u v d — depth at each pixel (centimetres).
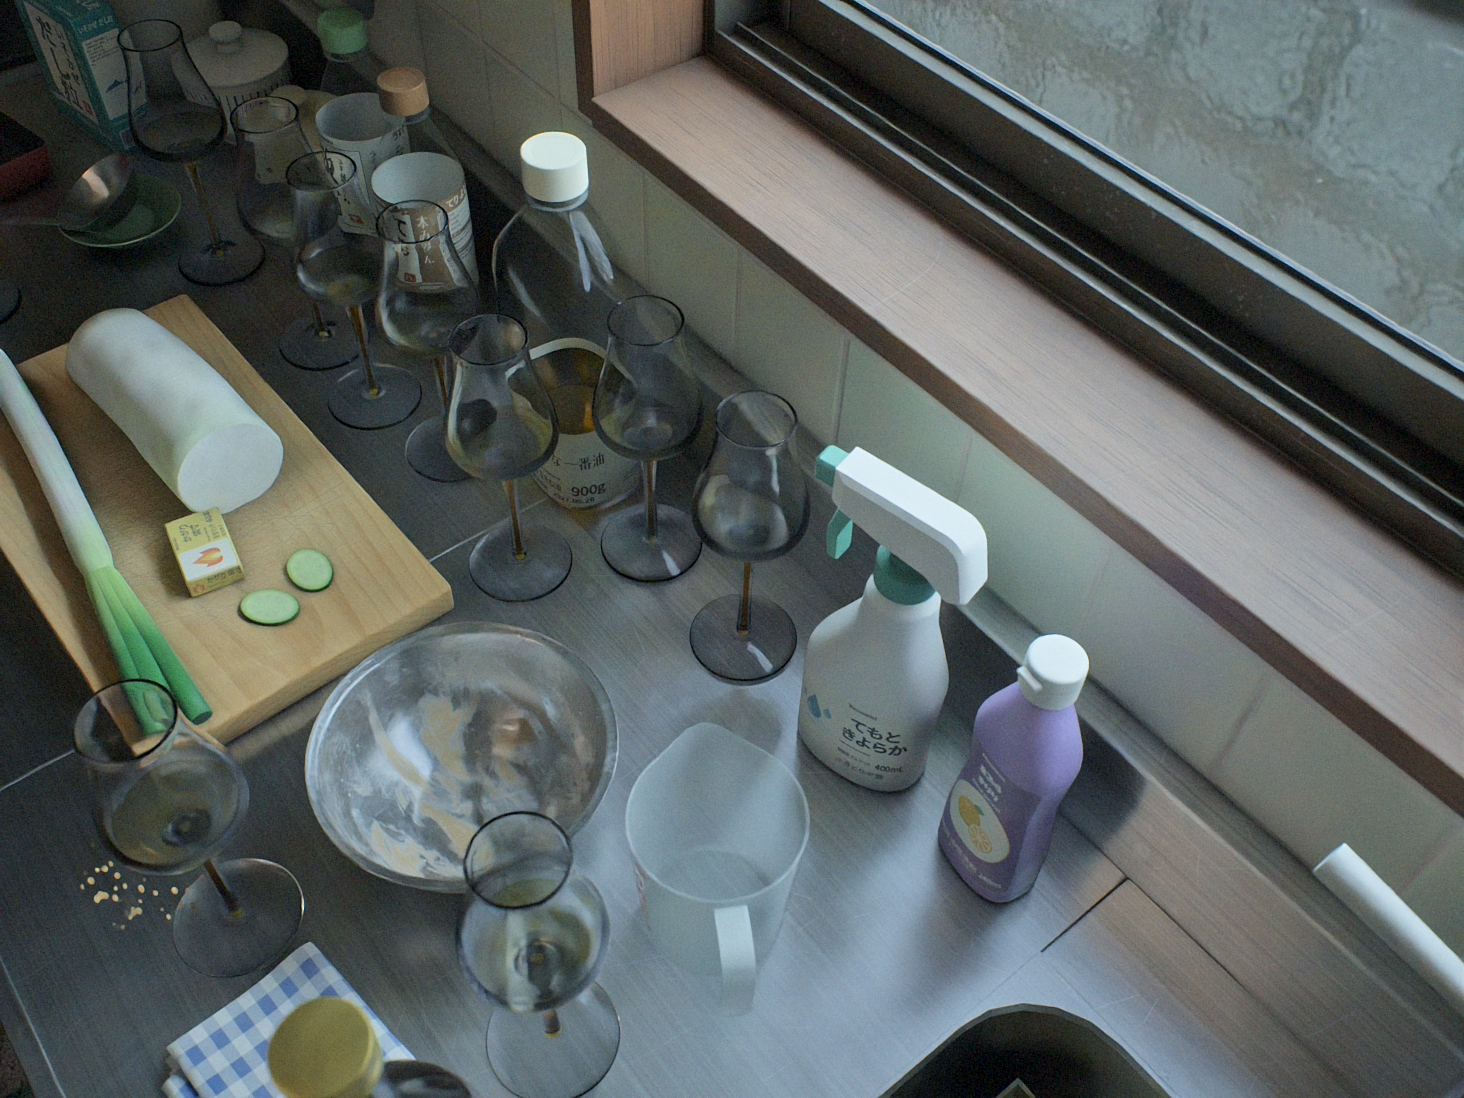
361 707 76.9
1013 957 73.3
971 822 72.4
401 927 73.5
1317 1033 69.3
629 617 87.7
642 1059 69.2
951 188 78.7
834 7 85.0
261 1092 66.7
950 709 83.7
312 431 97.9
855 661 72.1
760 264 81.5
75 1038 69.2
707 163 83.2
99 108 115.6
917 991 71.9
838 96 85.5
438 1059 69.0
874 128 84.0
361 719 77.1
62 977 71.2
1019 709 64.6
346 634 83.5
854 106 84.7
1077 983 72.4
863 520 66.1
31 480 91.2
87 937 72.7
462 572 89.8
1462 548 62.2
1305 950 66.8
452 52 102.1
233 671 81.5
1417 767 57.7
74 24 109.4
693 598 88.8
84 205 112.1
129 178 107.9
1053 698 62.3
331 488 91.4
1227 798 69.8
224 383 90.0
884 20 83.5
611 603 88.4
